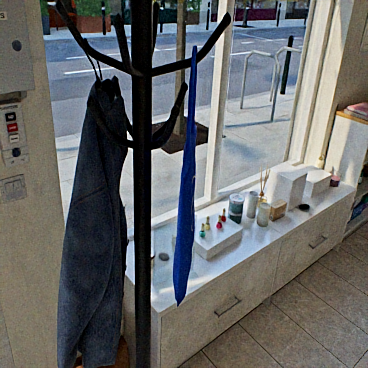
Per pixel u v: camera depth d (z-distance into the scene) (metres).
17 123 1.164
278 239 2.041
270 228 2.111
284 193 2.251
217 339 2.071
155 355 1.670
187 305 1.672
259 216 2.106
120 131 0.784
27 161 1.229
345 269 2.647
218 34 0.679
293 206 2.306
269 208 2.070
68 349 0.965
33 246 1.409
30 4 1.109
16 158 1.201
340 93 2.634
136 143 0.775
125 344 1.767
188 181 0.707
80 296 0.895
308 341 2.094
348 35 2.421
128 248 1.886
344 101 2.720
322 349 2.053
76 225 0.835
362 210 3.191
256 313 2.249
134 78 0.719
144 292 0.947
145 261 0.906
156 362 1.680
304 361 1.981
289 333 2.134
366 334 2.159
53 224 1.434
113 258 0.905
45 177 1.341
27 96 1.198
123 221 0.962
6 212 1.290
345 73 2.578
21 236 1.361
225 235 1.923
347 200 2.561
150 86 0.732
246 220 2.168
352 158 2.645
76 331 0.938
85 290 0.887
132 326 1.822
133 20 0.675
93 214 0.814
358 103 2.893
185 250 0.746
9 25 1.033
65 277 0.897
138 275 0.925
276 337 2.105
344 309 2.317
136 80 0.718
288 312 2.270
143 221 0.855
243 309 2.073
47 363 1.671
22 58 1.085
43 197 1.364
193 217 0.903
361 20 2.465
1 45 1.037
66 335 0.954
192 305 1.700
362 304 2.363
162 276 1.724
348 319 2.249
